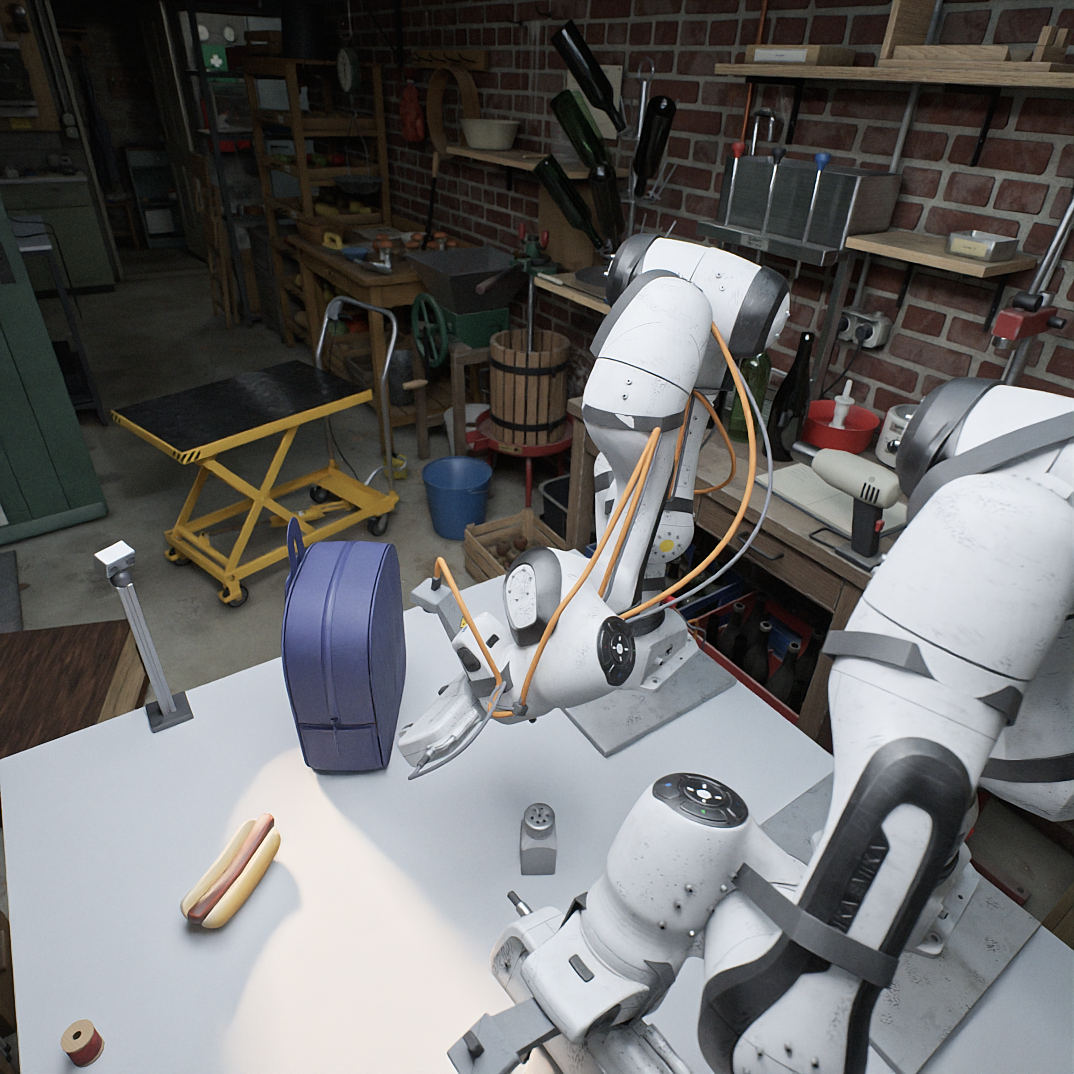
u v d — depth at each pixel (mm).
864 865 407
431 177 3540
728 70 1698
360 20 3696
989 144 1509
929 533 442
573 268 2628
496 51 2821
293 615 910
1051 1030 795
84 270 5508
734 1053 423
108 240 5822
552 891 909
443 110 3276
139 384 4130
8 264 2367
